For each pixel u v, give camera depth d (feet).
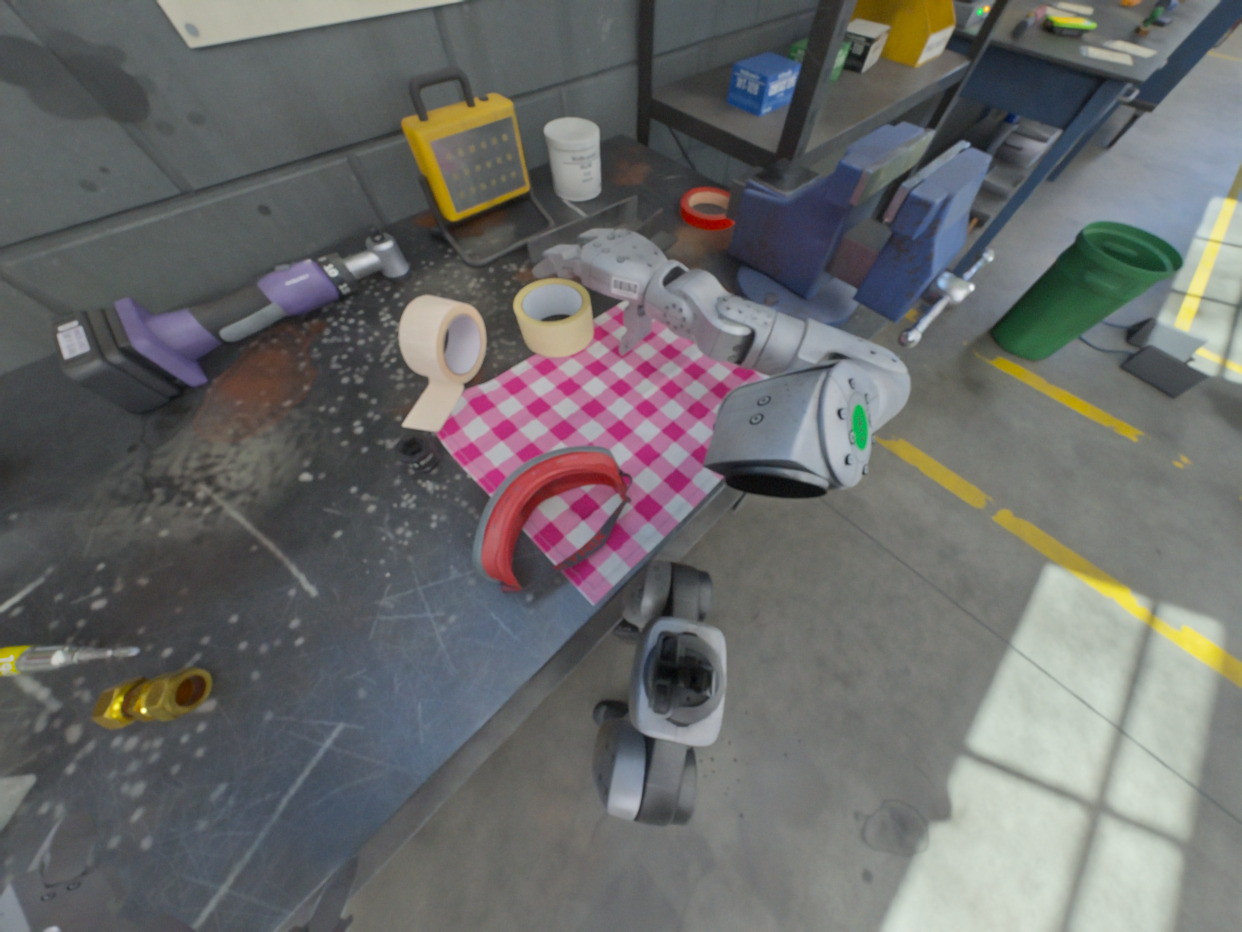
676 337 1.760
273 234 1.820
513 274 1.940
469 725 1.019
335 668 1.070
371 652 1.093
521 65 2.092
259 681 1.048
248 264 1.824
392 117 1.855
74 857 0.575
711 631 1.567
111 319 1.373
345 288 1.703
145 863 0.869
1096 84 4.134
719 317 1.158
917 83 2.967
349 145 1.815
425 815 2.637
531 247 1.900
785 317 1.167
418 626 1.131
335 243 2.008
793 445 0.596
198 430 1.425
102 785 0.931
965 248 6.304
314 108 1.661
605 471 1.201
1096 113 4.144
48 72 1.214
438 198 1.774
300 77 1.580
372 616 1.139
